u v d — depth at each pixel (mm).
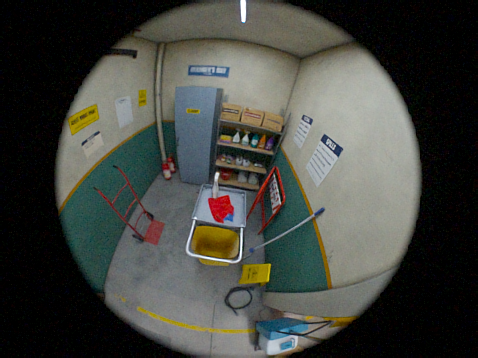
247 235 1848
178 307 812
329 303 320
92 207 717
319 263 626
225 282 1233
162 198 2009
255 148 1981
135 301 625
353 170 543
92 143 644
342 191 620
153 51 871
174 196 2113
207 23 552
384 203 294
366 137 431
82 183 567
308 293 524
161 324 525
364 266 285
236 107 1508
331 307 287
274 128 1678
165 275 1096
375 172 374
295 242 1017
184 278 1150
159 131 1975
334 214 651
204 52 1148
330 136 779
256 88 1570
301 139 1253
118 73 585
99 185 846
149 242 1356
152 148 1997
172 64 1226
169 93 1588
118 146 1103
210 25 602
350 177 564
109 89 595
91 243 591
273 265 1278
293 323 562
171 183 2329
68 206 345
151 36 551
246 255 1461
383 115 273
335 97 663
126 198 1421
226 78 1476
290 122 1581
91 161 680
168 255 1324
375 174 374
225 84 1545
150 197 1946
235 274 1344
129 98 995
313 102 1000
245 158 2293
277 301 797
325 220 724
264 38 834
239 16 425
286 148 1649
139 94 1150
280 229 1394
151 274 1030
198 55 1176
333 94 680
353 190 527
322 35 367
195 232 886
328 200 742
